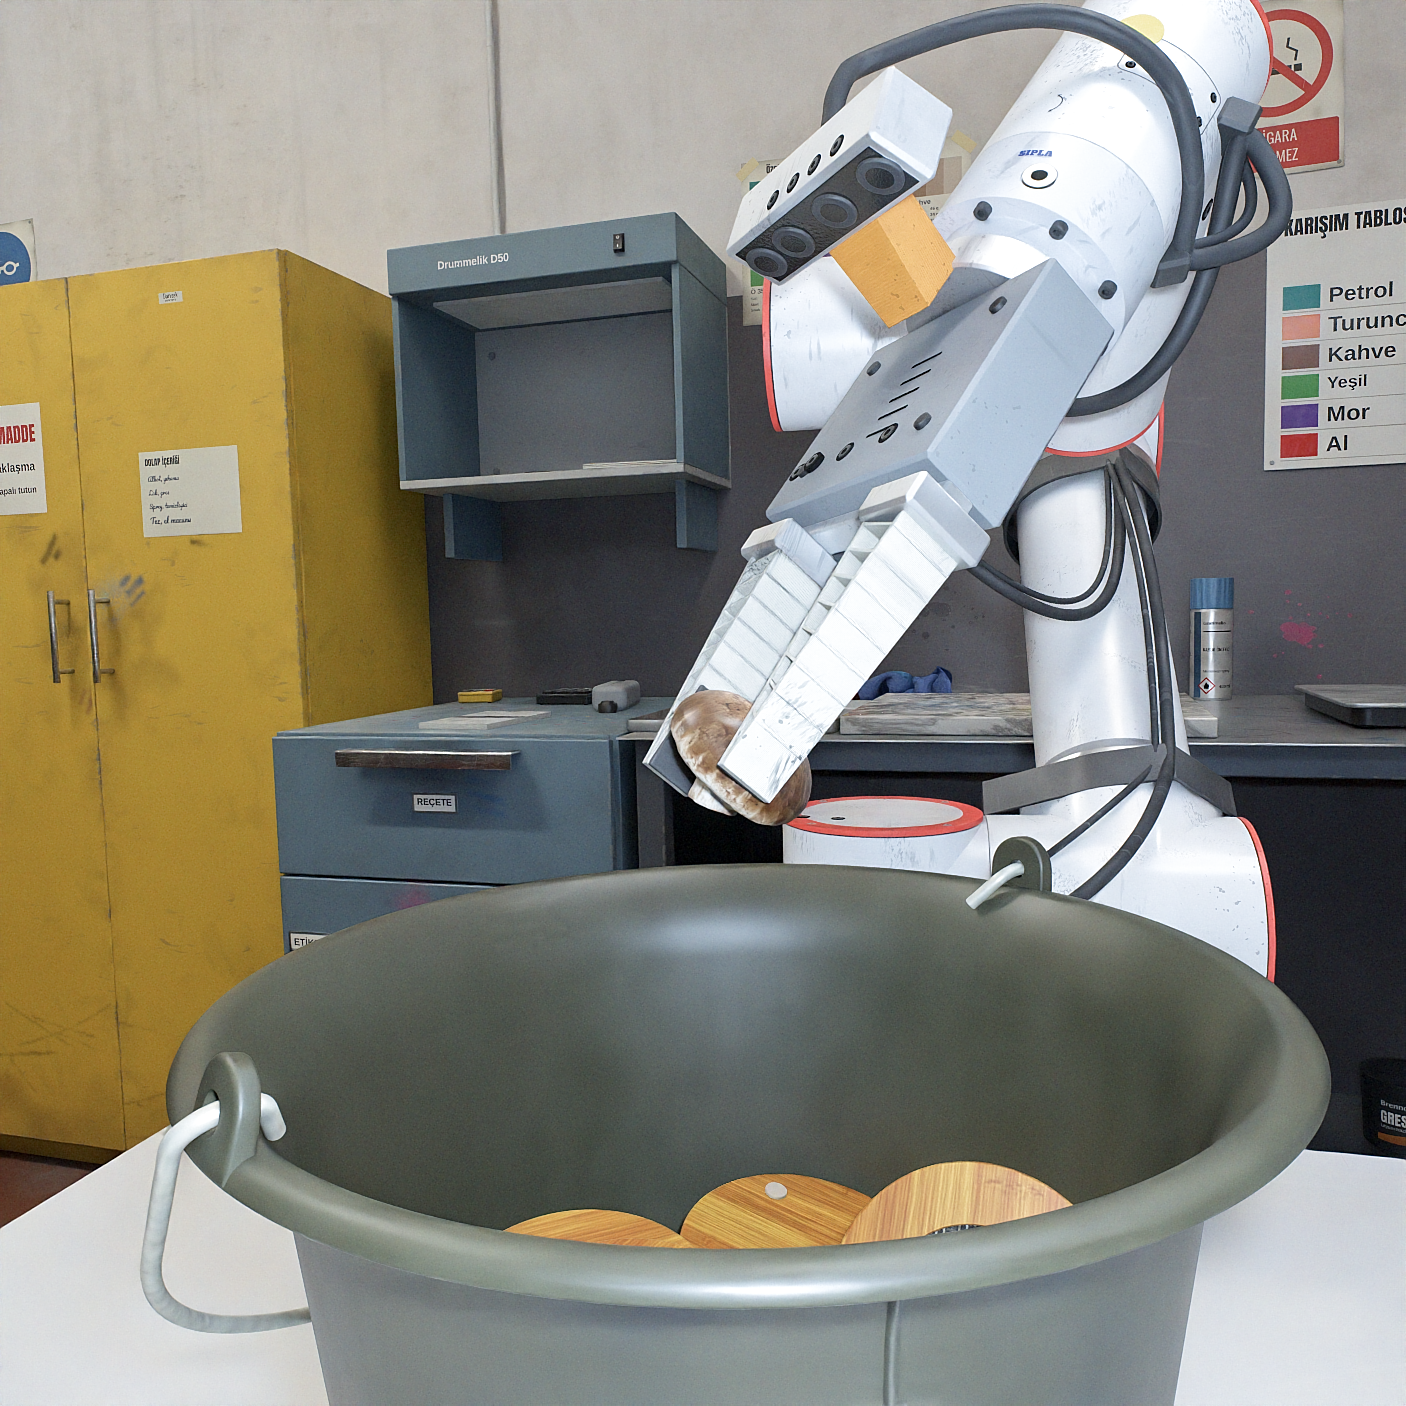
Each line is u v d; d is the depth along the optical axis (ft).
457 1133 1.419
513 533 7.664
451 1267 0.675
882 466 1.148
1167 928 1.292
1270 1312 1.838
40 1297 1.964
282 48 7.856
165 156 8.199
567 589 7.586
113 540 6.801
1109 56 1.314
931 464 1.090
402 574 7.523
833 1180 1.574
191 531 6.633
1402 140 6.007
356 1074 1.271
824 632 1.061
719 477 6.924
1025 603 2.240
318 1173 1.146
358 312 7.045
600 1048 1.566
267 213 7.999
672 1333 0.728
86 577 6.888
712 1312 0.715
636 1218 1.324
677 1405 0.743
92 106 8.342
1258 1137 0.789
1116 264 1.245
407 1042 1.365
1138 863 1.989
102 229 8.408
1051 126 1.281
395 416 7.444
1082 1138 1.321
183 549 6.663
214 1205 2.259
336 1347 0.909
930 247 1.240
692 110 7.075
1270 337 6.250
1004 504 1.119
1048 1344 0.784
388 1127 1.316
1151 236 1.282
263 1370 1.758
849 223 1.204
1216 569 6.440
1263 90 1.433
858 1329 0.728
